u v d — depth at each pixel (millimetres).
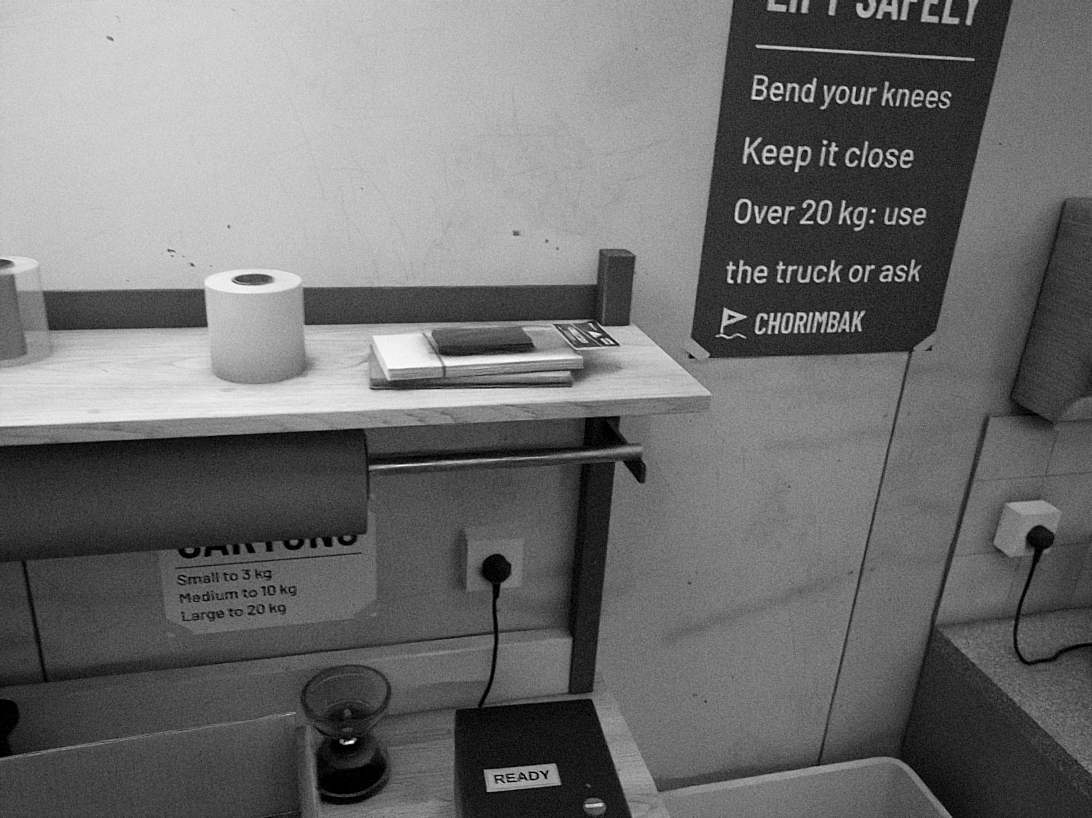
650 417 1369
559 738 1166
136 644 1301
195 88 1047
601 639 1510
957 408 1510
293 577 1318
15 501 912
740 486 1460
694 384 1039
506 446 1327
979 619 1704
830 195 1299
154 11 1008
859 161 1290
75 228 1072
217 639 1330
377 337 1044
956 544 1615
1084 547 1700
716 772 1702
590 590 1389
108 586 1256
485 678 1410
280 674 1314
